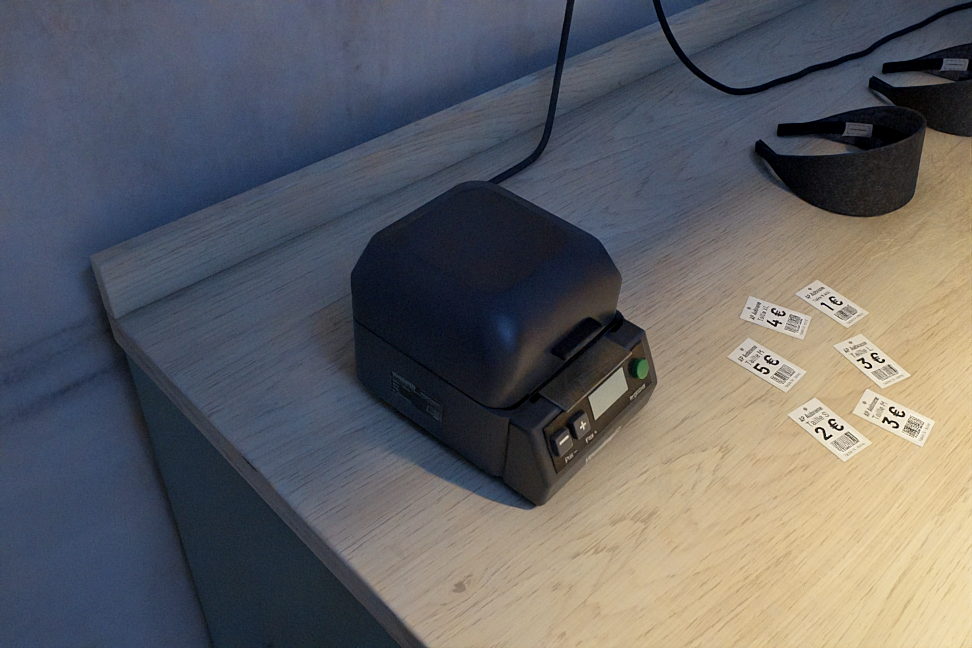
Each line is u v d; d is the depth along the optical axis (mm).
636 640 508
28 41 560
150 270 659
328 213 757
